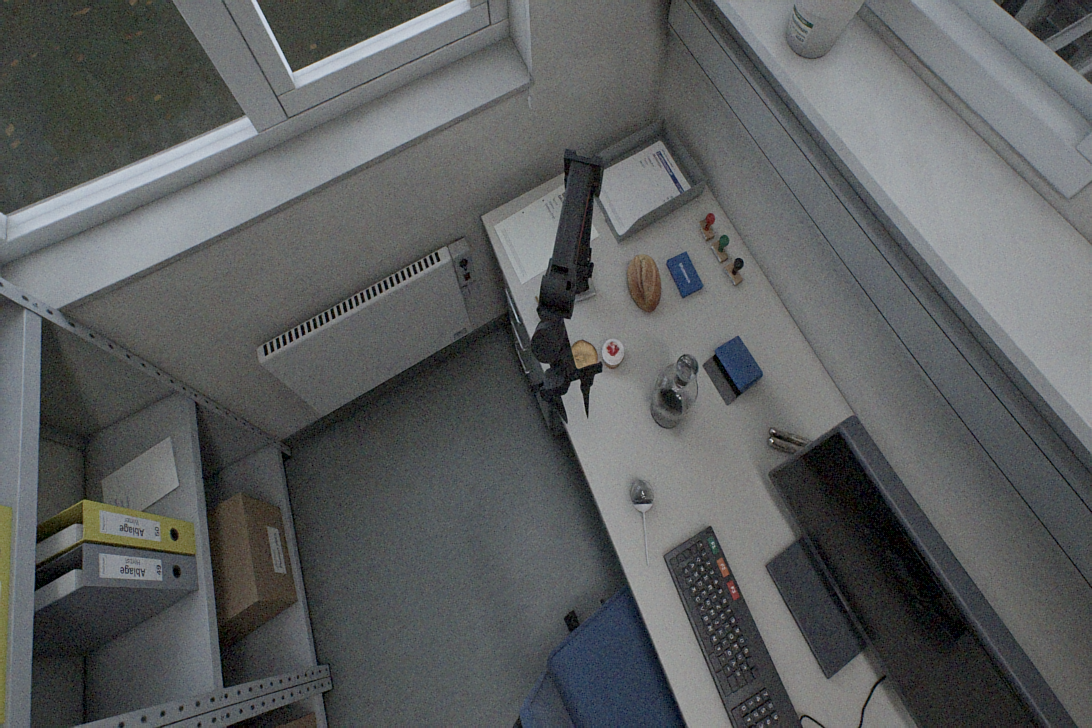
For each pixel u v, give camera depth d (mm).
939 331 891
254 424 1792
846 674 1006
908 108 786
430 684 1691
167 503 1336
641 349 1296
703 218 1438
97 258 1148
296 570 1736
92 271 1135
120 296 1159
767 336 1290
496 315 2100
